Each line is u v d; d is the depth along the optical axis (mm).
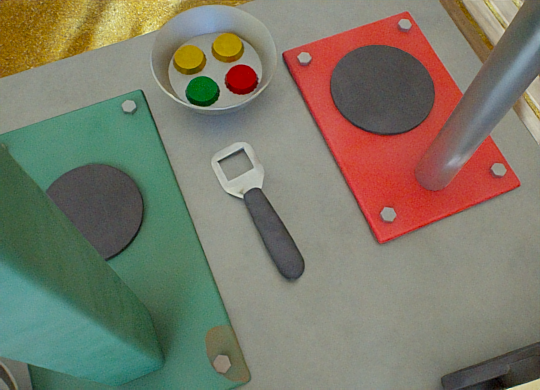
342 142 494
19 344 209
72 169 469
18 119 504
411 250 461
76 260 220
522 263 459
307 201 477
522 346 431
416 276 452
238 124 508
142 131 492
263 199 463
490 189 478
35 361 241
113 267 439
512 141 508
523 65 311
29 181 189
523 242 467
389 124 498
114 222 450
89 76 526
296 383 415
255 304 439
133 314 327
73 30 1569
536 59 304
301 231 466
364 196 472
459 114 382
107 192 461
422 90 515
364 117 501
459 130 389
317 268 453
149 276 437
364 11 568
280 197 478
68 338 230
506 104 348
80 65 531
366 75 520
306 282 447
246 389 412
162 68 515
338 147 491
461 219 474
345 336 430
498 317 440
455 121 389
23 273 154
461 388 393
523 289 450
